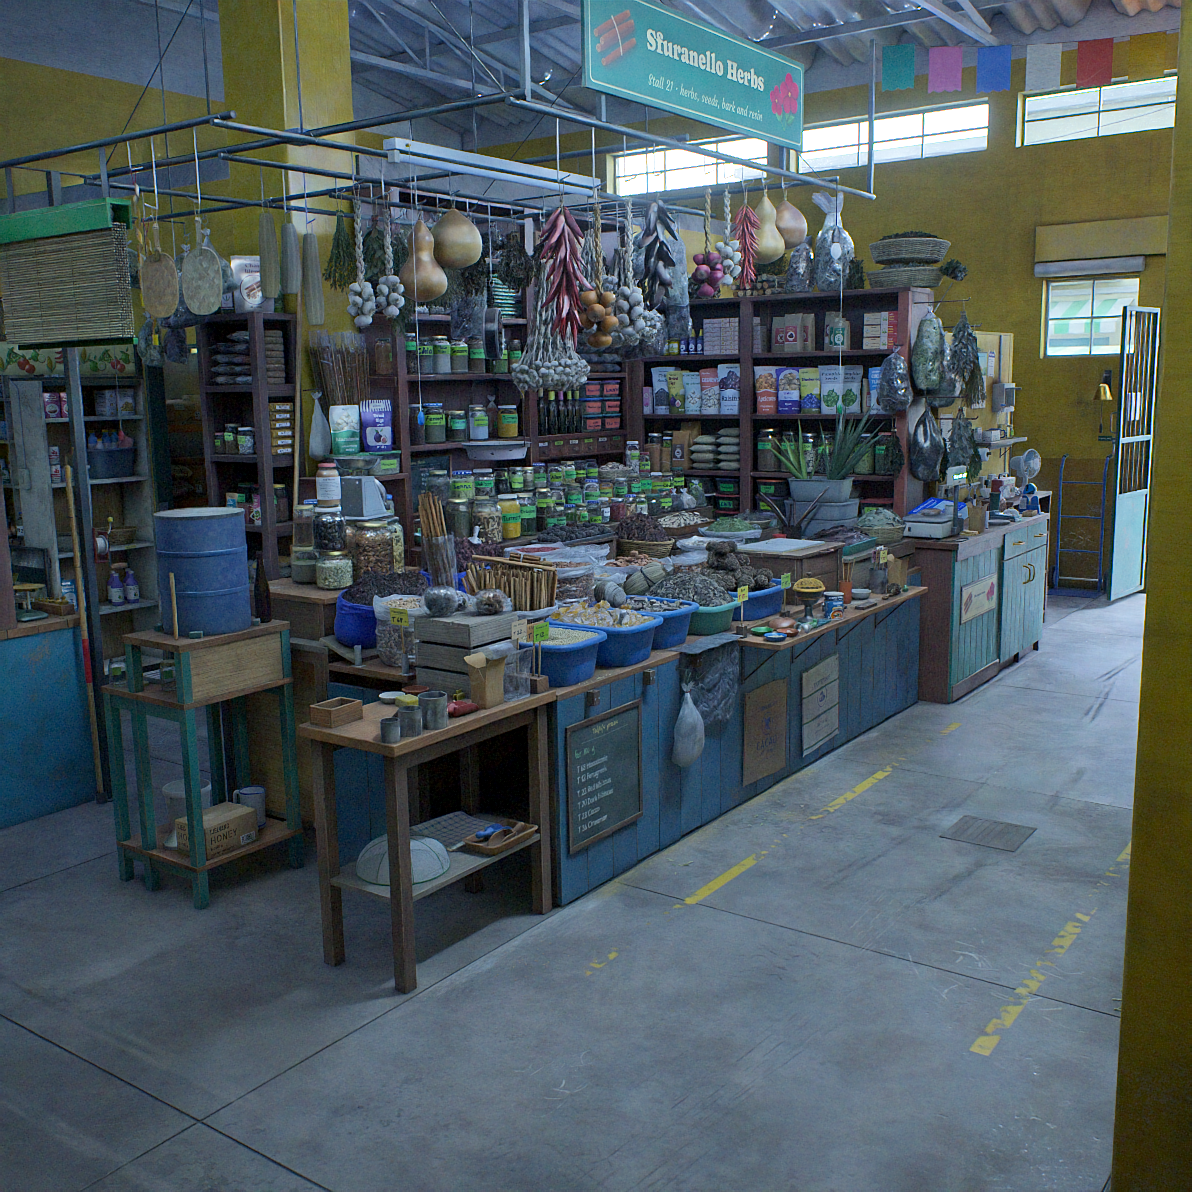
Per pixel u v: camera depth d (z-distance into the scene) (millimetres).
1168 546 2111
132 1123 3135
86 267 4665
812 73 11269
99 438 7603
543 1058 3398
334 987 3822
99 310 4606
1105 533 10376
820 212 11426
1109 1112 3100
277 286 4857
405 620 4240
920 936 4091
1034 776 5684
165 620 4417
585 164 12860
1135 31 9673
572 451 8360
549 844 4299
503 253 6018
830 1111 3128
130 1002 3753
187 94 10903
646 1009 3652
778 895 4436
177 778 5900
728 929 4170
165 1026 3608
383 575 4717
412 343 7037
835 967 3888
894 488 7779
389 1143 3031
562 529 5909
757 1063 3353
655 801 4801
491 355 5947
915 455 7673
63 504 7643
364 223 6965
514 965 3943
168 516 4308
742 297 8192
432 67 11925
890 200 11023
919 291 7634
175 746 6427
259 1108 3189
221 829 4477
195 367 11200
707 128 11974
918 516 7037
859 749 6146
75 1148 3036
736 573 5507
